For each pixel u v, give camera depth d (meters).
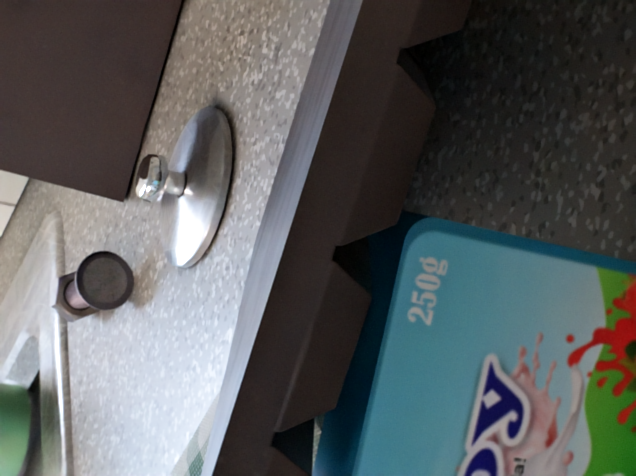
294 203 0.287
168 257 0.664
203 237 0.634
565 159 0.416
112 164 0.740
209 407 0.567
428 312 0.327
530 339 0.338
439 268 0.327
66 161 0.737
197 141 0.652
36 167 0.735
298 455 0.291
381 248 0.331
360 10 0.264
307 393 0.281
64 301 0.745
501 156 0.446
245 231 0.607
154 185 0.642
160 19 0.725
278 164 0.590
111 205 0.769
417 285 0.325
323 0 0.581
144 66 0.730
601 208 0.397
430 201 0.478
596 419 0.347
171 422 0.640
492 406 0.336
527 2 0.448
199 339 0.630
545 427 0.342
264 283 0.316
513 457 0.339
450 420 0.332
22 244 0.911
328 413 0.339
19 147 0.732
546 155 0.424
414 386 0.328
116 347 0.722
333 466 0.332
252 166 0.613
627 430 0.350
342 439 0.331
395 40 0.265
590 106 0.410
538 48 0.438
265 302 0.280
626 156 0.391
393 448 0.327
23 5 0.714
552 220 0.416
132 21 0.723
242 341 0.343
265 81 0.618
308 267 0.274
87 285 0.706
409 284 0.324
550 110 0.427
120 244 0.745
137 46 0.727
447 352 0.330
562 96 0.423
